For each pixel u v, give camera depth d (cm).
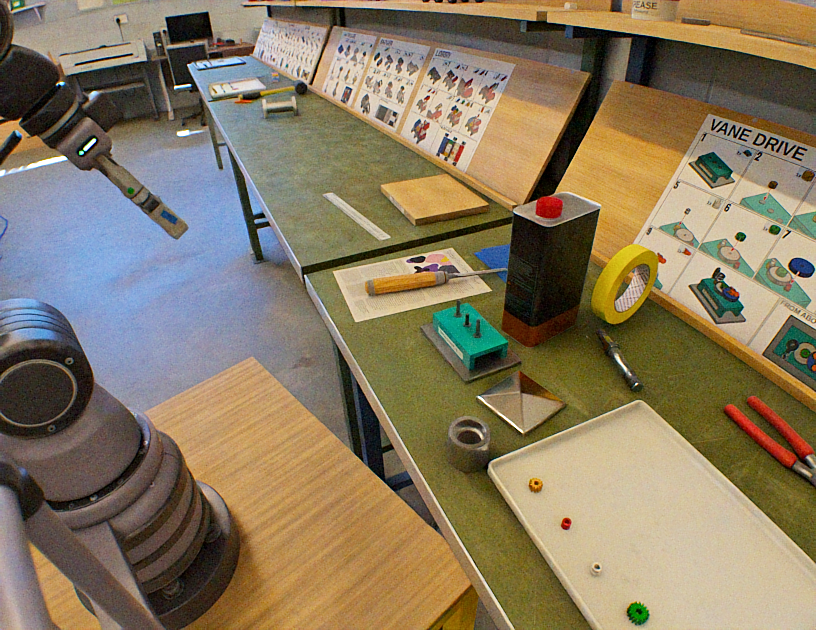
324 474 69.5
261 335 211.7
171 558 49.0
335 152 144.1
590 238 62.8
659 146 80.8
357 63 191.3
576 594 39.1
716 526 44.6
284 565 58.4
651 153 82.0
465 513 47.5
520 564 43.0
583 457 52.2
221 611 53.6
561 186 97.8
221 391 83.8
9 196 380.1
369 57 182.8
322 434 75.6
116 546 40.2
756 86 69.9
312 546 60.5
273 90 218.0
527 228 59.0
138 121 575.4
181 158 431.3
